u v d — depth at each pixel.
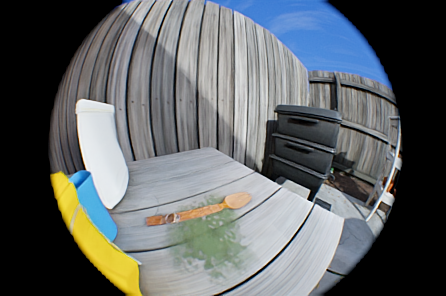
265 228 0.125
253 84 0.655
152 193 0.185
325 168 0.412
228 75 0.540
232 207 0.168
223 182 0.242
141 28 0.191
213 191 0.212
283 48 0.748
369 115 0.487
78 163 0.173
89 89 0.157
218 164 0.327
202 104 0.513
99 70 0.157
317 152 0.442
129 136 0.367
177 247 0.092
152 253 0.071
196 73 0.461
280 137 0.623
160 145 0.451
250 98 0.671
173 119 0.457
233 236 0.116
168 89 0.402
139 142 0.391
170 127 0.458
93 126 0.088
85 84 0.124
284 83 0.858
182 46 0.355
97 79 0.171
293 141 0.560
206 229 0.126
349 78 0.622
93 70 0.131
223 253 0.090
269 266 0.066
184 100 0.459
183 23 0.294
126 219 0.105
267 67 0.697
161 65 0.343
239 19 0.421
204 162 0.338
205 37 0.391
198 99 0.495
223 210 0.163
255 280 0.051
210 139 0.591
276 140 0.663
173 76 0.406
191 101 0.478
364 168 0.642
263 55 0.635
